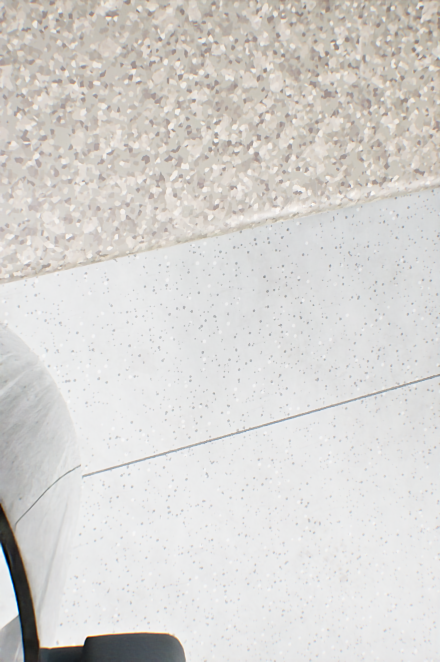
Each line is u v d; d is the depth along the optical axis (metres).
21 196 0.446
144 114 0.457
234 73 0.467
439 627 1.804
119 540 1.568
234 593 1.652
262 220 0.487
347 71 0.486
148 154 0.461
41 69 0.439
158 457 1.565
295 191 0.488
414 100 0.500
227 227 0.481
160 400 1.549
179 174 0.467
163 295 1.521
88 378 1.505
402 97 0.498
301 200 0.490
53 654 0.124
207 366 1.564
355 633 1.746
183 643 1.637
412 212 1.634
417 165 0.507
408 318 1.667
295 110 0.481
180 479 1.583
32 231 0.450
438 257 1.665
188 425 1.572
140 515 1.572
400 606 1.767
